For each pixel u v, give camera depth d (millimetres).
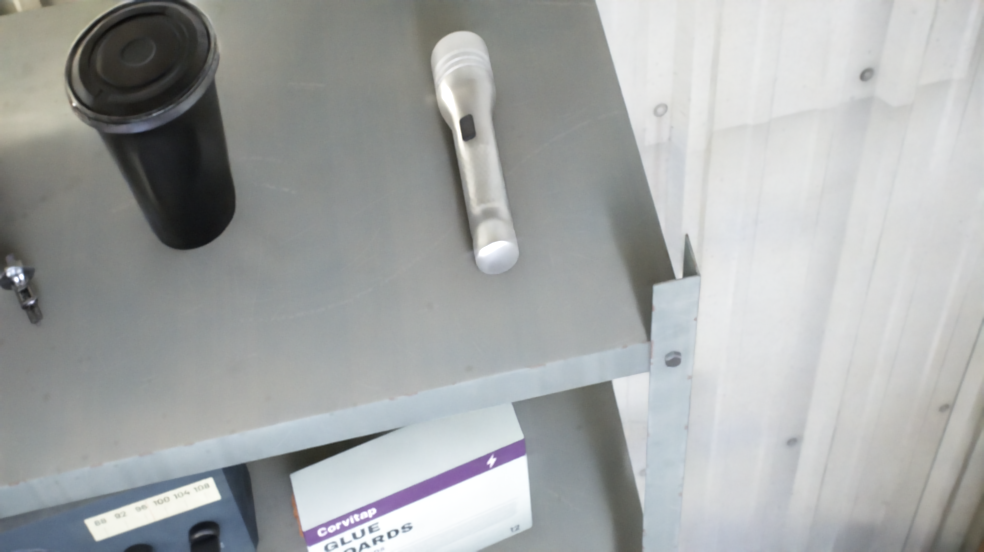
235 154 871
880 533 1948
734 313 1472
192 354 776
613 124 851
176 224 801
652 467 848
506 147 849
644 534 913
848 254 1424
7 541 972
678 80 1187
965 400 1692
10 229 851
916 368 1634
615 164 830
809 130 1277
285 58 922
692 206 1298
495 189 788
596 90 871
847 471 1798
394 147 859
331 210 832
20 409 766
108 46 749
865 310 1521
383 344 766
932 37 1215
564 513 1093
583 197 817
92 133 897
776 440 1695
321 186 845
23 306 798
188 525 1029
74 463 739
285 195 844
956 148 1337
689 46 1145
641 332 752
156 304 802
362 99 889
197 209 796
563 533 1082
